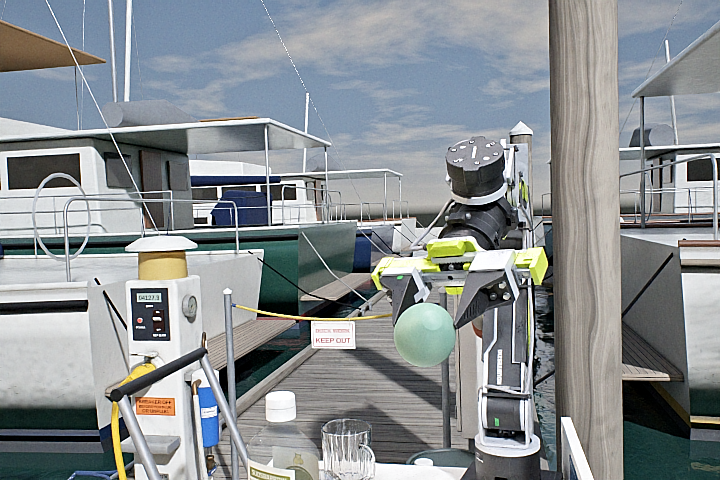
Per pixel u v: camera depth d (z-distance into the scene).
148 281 2.671
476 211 0.697
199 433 2.598
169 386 2.670
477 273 0.615
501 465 0.906
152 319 2.662
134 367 2.699
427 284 0.685
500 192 0.686
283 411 0.668
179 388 2.666
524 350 0.920
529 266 0.603
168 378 2.669
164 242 2.661
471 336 2.383
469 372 2.392
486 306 0.615
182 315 2.689
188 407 2.724
